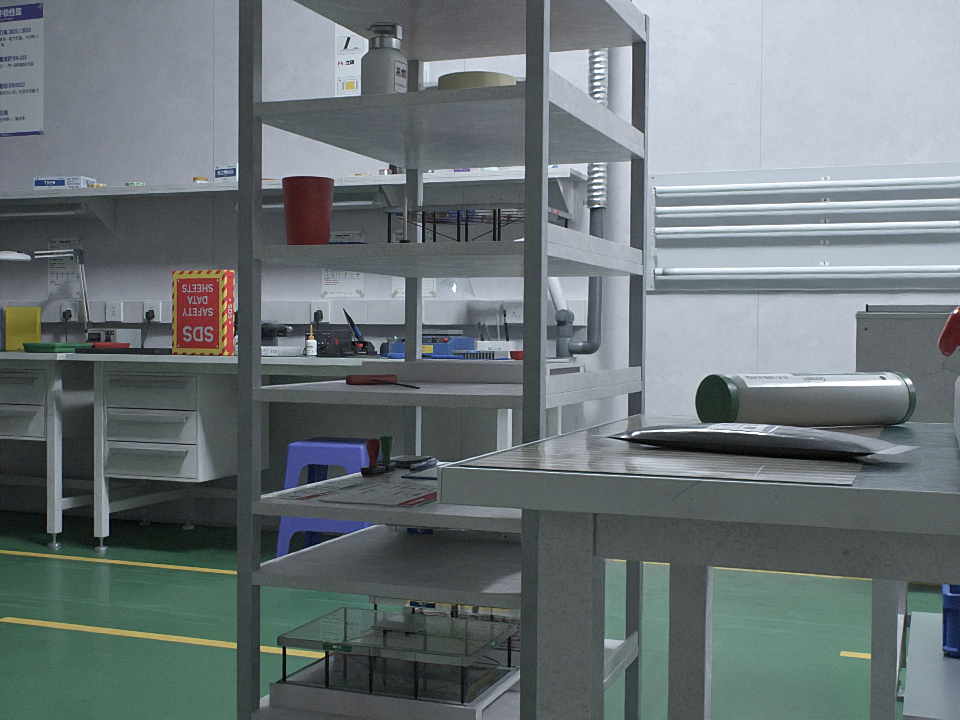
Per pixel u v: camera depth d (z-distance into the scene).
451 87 1.599
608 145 1.933
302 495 1.769
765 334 4.371
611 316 4.571
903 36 4.183
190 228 5.221
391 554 1.853
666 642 3.299
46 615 3.551
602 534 0.836
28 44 5.504
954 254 4.129
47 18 5.464
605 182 4.398
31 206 5.301
